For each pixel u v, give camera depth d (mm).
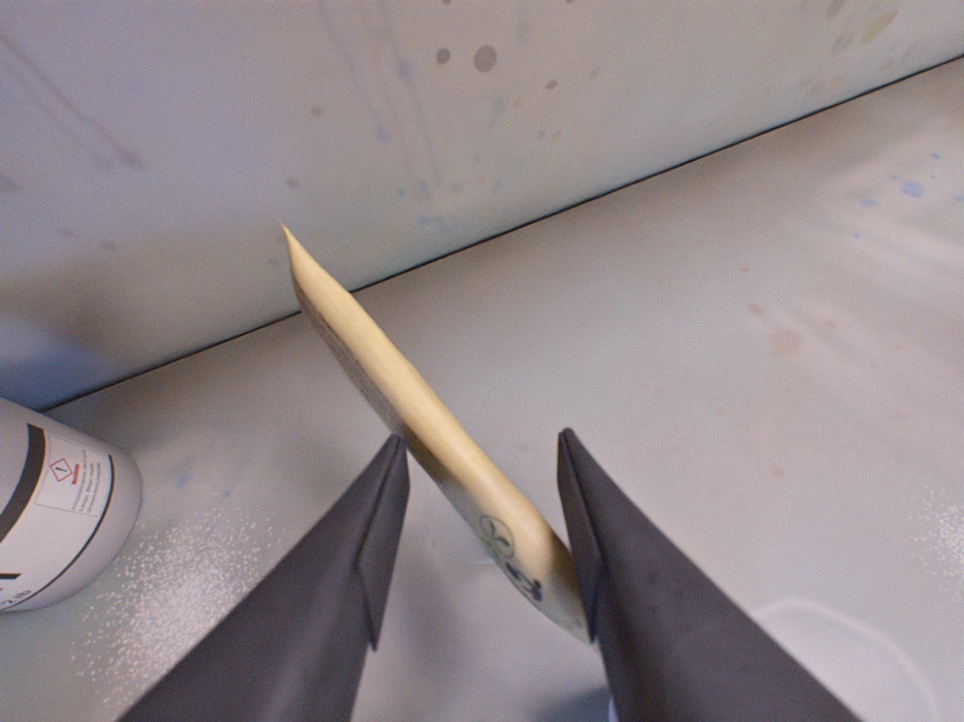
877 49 429
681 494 299
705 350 346
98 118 255
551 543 114
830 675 245
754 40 371
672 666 66
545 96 344
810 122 449
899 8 399
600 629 88
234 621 74
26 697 292
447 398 355
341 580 83
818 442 303
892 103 447
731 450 308
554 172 407
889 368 321
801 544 276
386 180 352
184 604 306
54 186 274
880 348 329
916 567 263
